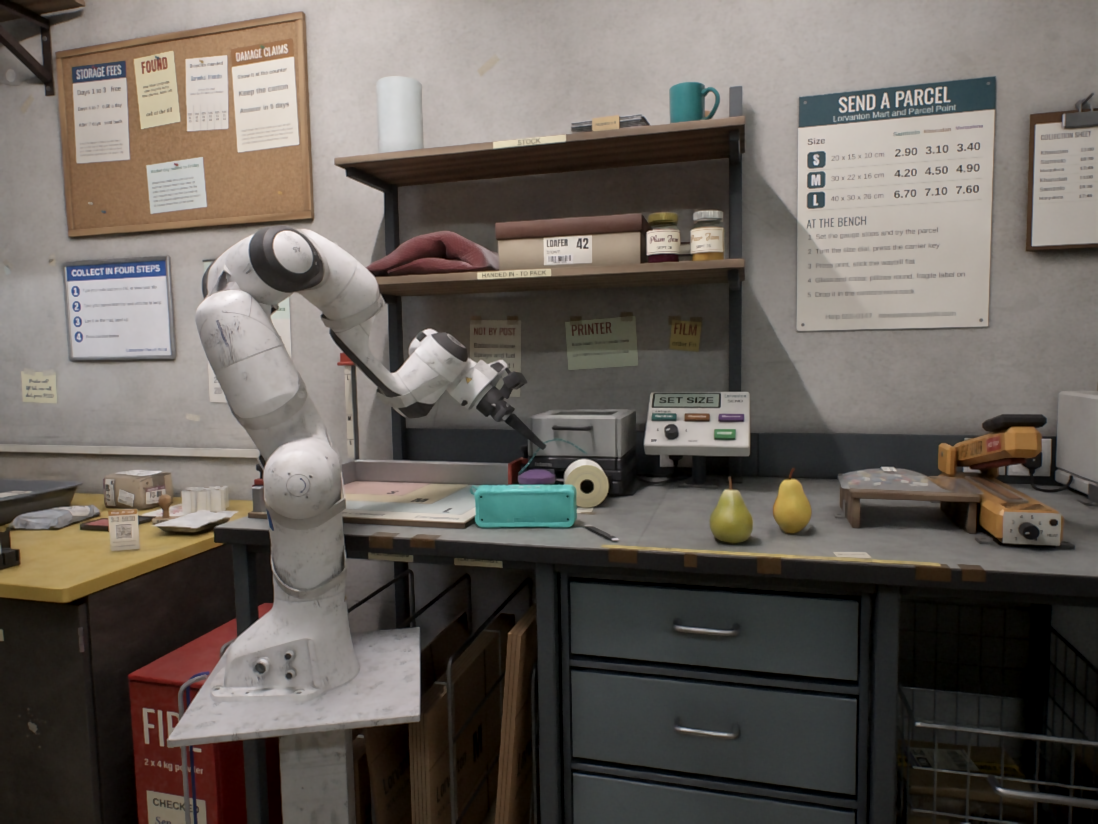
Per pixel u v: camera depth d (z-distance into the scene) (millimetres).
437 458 2031
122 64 2233
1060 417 1591
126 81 2235
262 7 2103
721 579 1158
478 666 1580
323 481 1041
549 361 1960
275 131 2110
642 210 1860
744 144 1641
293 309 2158
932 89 1658
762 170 1775
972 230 1660
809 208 1749
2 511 1940
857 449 1734
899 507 1429
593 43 1858
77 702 1461
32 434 2471
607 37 1848
